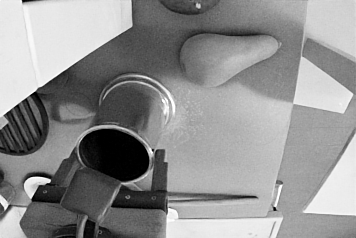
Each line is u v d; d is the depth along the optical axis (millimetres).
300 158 1538
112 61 343
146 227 178
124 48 333
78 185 123
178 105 373
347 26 1104
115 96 311
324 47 990
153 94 335
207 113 377
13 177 477
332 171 490
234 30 314
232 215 491
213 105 369
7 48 92
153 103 320
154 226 179
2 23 87
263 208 477
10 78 96
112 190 125
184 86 357
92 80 359
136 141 368
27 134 395
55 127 405
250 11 300
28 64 108
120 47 333
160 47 331
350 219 1847
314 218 1840
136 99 305
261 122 379
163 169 257
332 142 1466
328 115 1374
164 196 208
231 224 513
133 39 327
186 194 465
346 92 1280
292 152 1517
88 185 124
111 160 315
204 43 270
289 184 1655
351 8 1058
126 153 337
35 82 115
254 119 377
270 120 377
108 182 127
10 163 457
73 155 273
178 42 326
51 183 227
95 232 138
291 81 344
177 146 410
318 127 1418
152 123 293
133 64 344
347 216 1826
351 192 520
